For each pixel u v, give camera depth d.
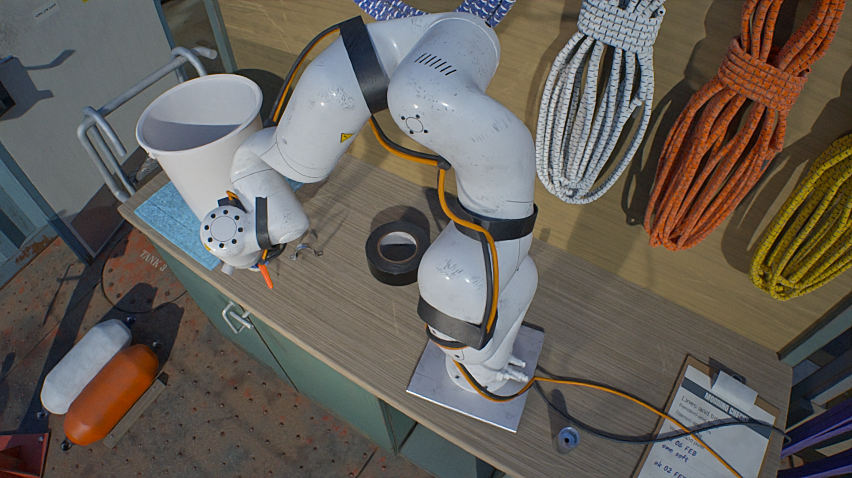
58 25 1.430
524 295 0.585
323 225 1.042
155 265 1.930
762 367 0.823
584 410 0.782
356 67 0.434
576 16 0.631
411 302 0.920
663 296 0.927
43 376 1.569
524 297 0.586
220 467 1.419
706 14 0.525
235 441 1.479
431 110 0.365
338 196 1.099
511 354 0.808
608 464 0.721
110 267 1.916
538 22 0.670
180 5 3.716
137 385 1.469
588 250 0.960
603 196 0.839
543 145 0.772
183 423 1.506
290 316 0.894
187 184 0.895
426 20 0.460
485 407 0.778
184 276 1.252
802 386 0.847
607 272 0.970
